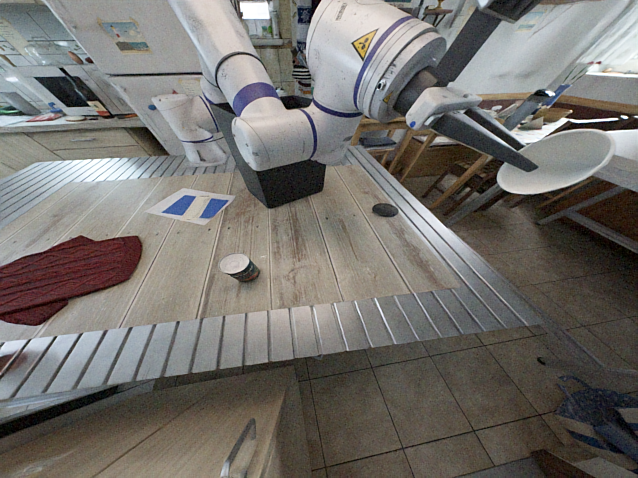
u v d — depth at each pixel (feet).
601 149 0.504
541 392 2.568
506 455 2.174
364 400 2.525
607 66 4.710
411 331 1.179
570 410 2.359
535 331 3.118
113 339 1.135
